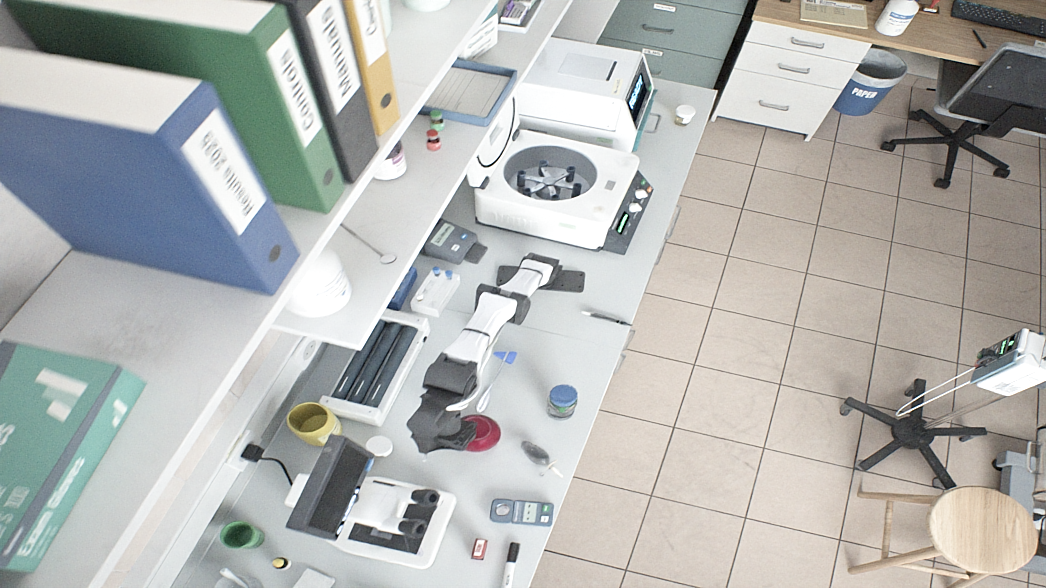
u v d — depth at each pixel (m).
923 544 2.346
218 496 1.348
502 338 1.740
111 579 1.151
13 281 0.755
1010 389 1.862
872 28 2.661
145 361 0.746
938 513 1.972
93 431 0.663
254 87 0.646
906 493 2.439
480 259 1.847
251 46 0.592
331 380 1.668
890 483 2.457
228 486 1.376
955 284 2.908
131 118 0.525
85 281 0.795
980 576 2.063
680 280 2.877
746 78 3.021
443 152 1.332
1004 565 1.897
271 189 0.827
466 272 1.836
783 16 2.677
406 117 0.943
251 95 0.659
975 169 3.254
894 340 2.760
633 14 2.992
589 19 2.260
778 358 2.705
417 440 1.416
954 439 2.549
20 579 0.626
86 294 0.786
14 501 0.602
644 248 1.891
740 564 2.301
